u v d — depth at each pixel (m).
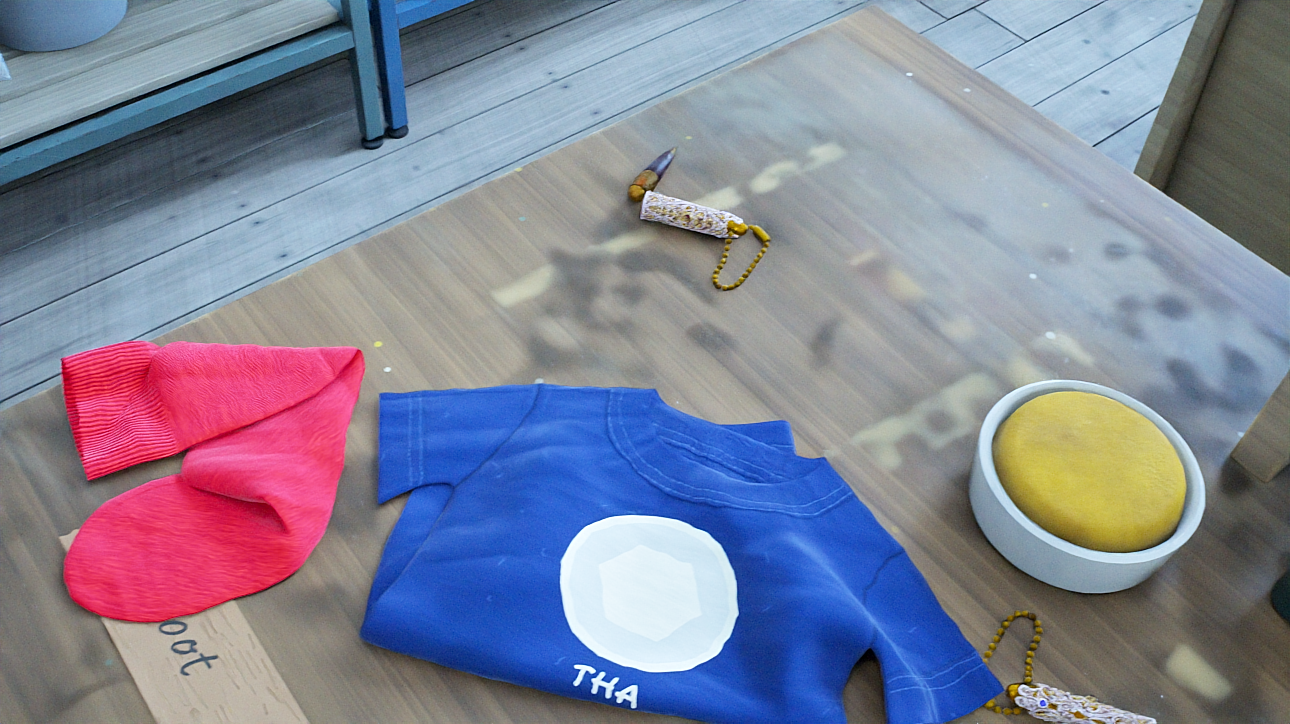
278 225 1.944
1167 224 0.698
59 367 1.731
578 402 0.585
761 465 0.565
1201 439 0.595
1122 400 0.563
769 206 0.688
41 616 0.499
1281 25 0.910
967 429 0.591
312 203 1.982
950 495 0.565
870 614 0.514
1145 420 0.548
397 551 0.522
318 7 1.897
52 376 1.721
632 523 0.539
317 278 0.632
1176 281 0.668
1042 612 0.527
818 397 0.599
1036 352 0.627
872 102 0.757
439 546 0.519
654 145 0.718
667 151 0.705
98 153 2.035
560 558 0.512
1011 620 0.521
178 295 1.834
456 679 0.492
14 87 1.731
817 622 0.491
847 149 0.725
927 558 0.542
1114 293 0.659
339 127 2.111
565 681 0.481
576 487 0.542
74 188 1.976
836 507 0.553
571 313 0.626
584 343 0.613
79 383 0.559
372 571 0.522
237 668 0.489
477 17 2.348
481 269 0.643
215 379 0.570
